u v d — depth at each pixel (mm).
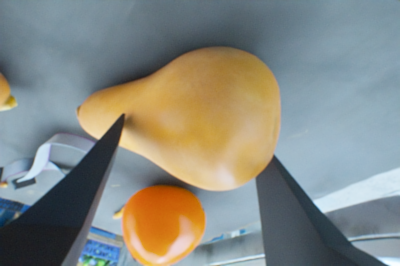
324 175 199
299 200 108
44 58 142
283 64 130
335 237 99
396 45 117
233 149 89
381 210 235
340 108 147
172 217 195
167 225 192
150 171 222
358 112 148
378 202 240
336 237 99
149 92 101
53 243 55
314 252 97
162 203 199
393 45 117
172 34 124
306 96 143
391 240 219
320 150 177
